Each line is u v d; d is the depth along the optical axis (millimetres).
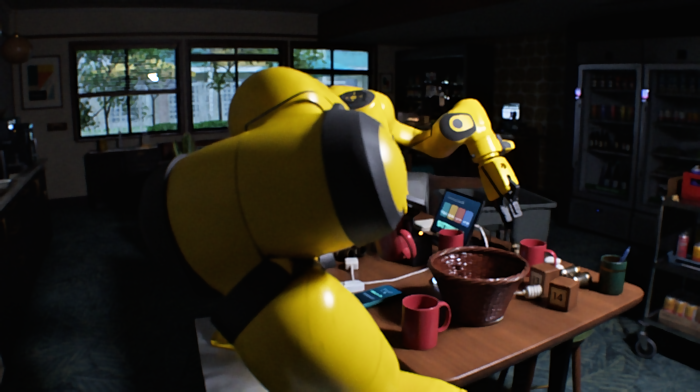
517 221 2476
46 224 4177
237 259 345
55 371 2313
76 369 2356
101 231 5044
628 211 4410
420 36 7001
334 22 7091
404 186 354
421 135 1417
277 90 410
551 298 1182
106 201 6089
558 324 1095
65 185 6135
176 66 6738
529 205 2439
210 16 6756
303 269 352
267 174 327
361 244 355
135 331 2840
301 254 351
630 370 2344
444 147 1347
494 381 2351
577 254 4260
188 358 2563
